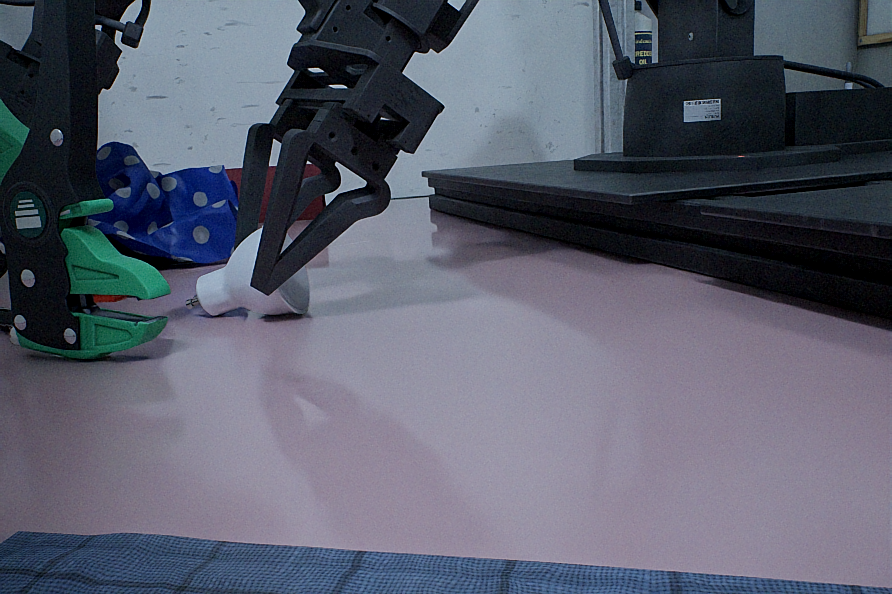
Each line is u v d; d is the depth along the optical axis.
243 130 0.985
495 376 0.305
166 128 0.970
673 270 0.486
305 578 0.172
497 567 0.172
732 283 0.441
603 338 0.348
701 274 0.469
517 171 0.729
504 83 1.076
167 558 0.183
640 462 0.223
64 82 0.331
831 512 0.190
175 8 0.947
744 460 0.220
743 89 0.632
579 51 1.131
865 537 0.178
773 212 0.363
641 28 1.315
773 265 0.410
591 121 1.154
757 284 0.423
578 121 1.149
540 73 1.103
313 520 0.200
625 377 0.295
